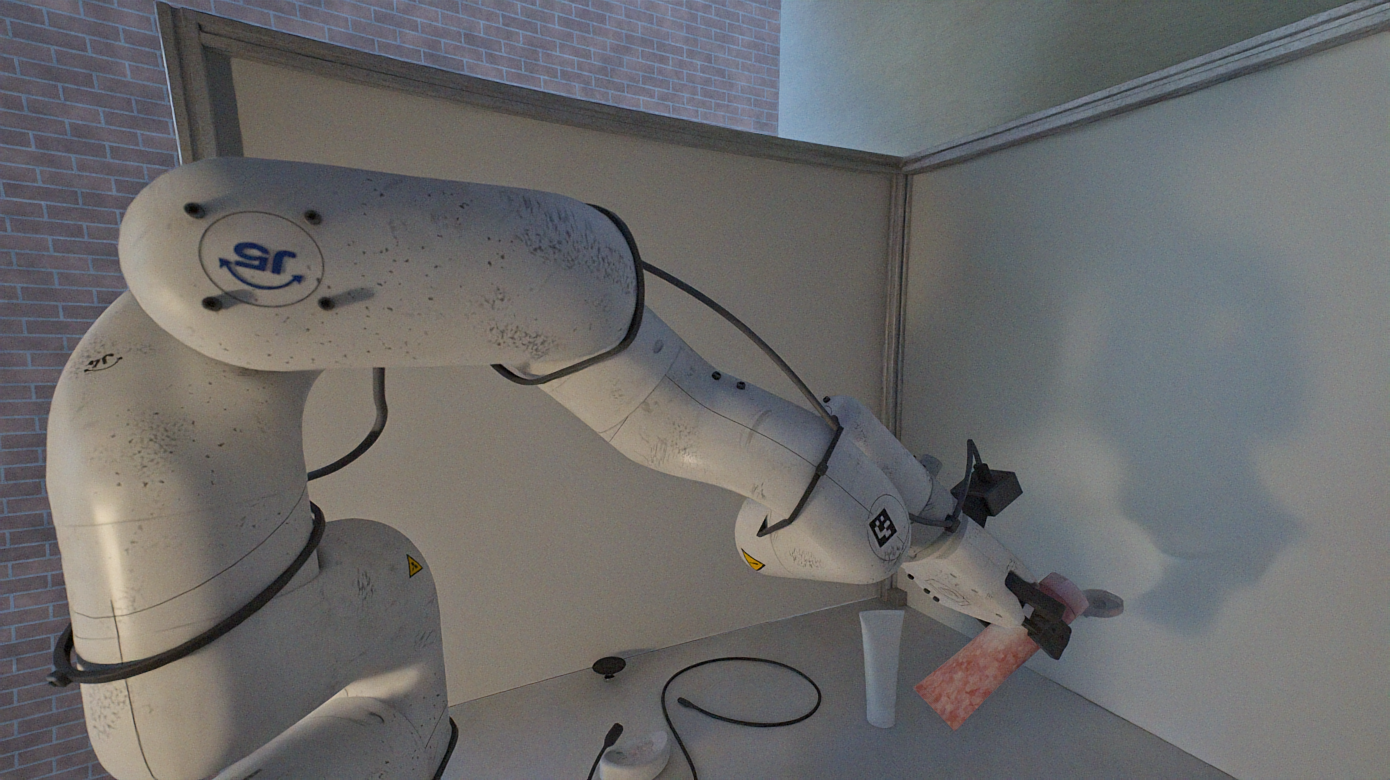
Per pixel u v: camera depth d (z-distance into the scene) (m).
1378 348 0.768
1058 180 1.054
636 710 0.993
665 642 1.175
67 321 3.413
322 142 0.874
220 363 0.358
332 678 0.378
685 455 0.426
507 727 0.959
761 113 4.990
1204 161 0.893
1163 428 0.940
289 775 0.379
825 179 1.243
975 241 1.185
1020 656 0.622
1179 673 0.946
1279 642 0.853
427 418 0.956
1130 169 0.966
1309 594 0.826
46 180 3.349
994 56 1.387
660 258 1.100
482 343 0.317
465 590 1.005
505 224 0.316
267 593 0.341
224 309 0.274
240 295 0.275
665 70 4.617
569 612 1.085
